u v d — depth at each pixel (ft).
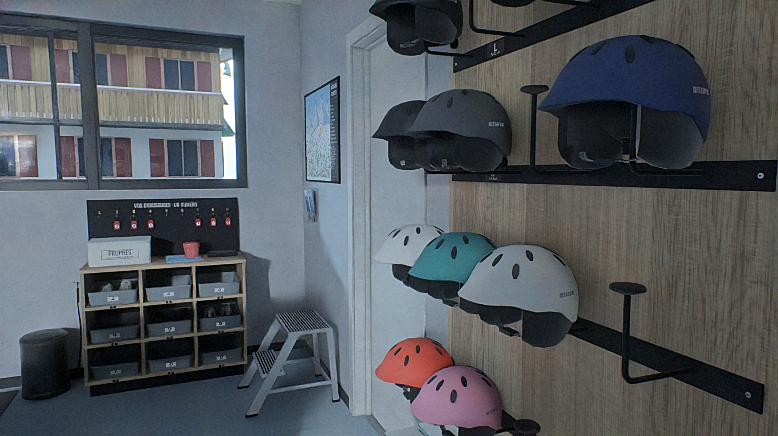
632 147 2.857
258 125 12.666
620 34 3.625
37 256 11.194
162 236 11.954
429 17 4.805
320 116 11.286
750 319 2.877
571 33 4.063
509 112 4.839
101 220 11.472
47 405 10.343
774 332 2.768
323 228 11.465
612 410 3.810
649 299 3.473
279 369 9.876
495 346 5.190
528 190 4.615
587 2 3.722
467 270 4.198
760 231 2.811
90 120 11.590
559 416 4.346
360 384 9.748
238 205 12.642
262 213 12.873
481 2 5.218
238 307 12.204
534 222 4.552
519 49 4.656
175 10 11.793
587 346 4.015
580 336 4.052
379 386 9.384
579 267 4.062
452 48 5.324
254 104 12.592
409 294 8.009
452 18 4.912
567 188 4.155
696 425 3.201
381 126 5.053
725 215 2.981
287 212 13.103
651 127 2.501
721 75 2.979
